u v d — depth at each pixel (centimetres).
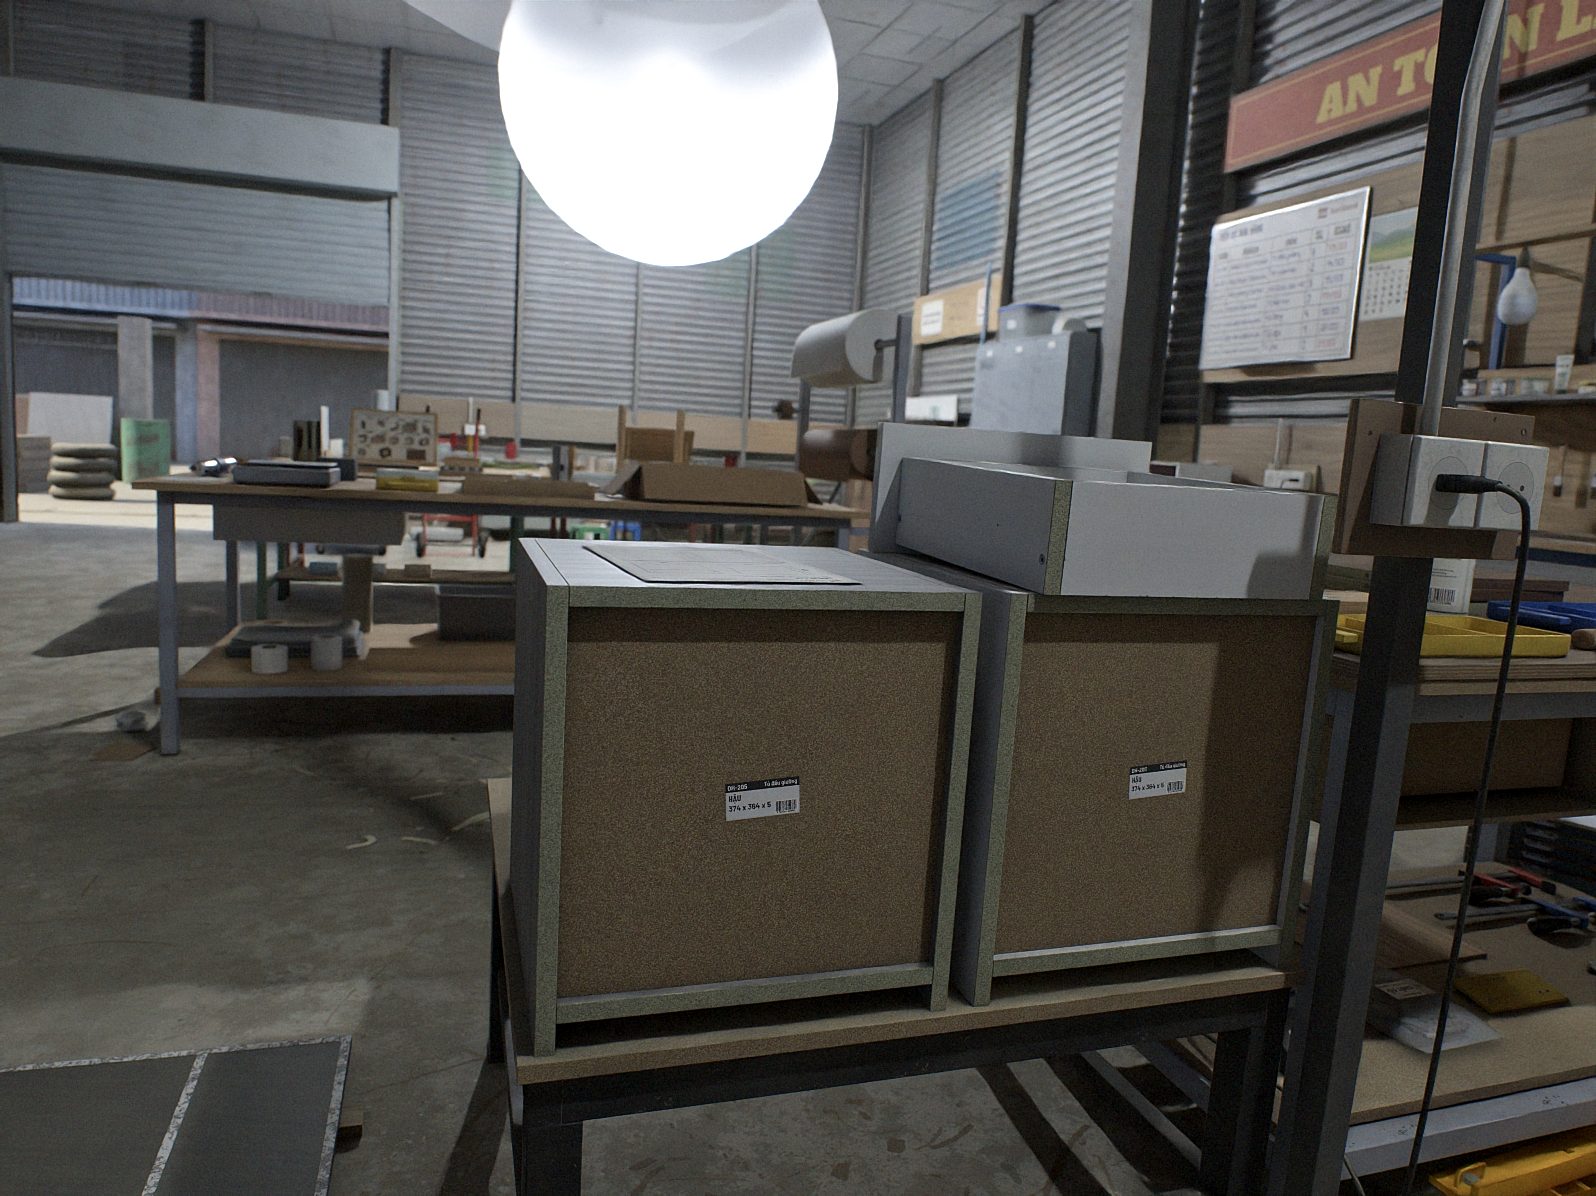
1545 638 125.7
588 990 94.1
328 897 221.2
